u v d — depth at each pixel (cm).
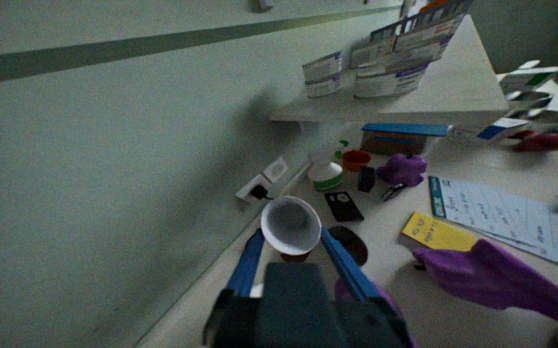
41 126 9.7
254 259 11.1
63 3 8.8
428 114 10.3
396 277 21.8
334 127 55.0
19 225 10.5
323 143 52.6
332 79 20.5
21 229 10.7
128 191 14.6
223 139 20.6
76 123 10.7
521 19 96.5
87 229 13.4
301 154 42.0
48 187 10.9
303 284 5.6
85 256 14.0
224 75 17.4
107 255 15.3
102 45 10.3
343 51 37.6
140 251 17.8
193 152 18.1
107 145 12.3
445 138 41.0
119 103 12.0
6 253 10.6
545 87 45.2
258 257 12.1
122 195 14.4
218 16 14.8
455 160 34.6
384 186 35.0
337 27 31.5
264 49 20.1
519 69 49.6
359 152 41.0
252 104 22.1
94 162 12.1
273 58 21.9
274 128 28.3
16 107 8.9
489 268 16.1
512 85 46.3
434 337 16.8
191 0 12.9
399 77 12.7
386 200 31.1
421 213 27.7
